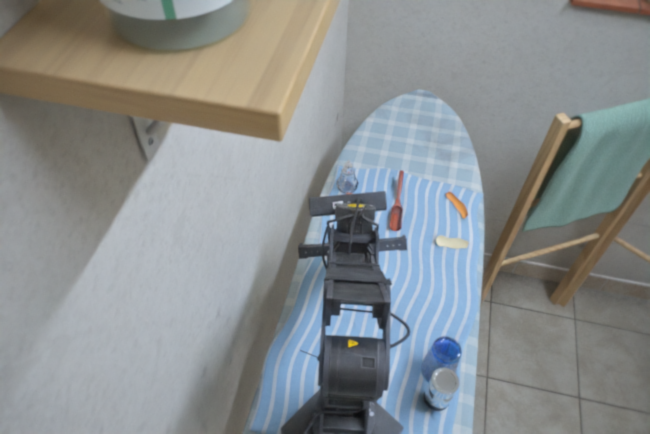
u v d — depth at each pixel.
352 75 1.575
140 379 0.571
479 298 1.033
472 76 1.485
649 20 1.262
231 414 1.001
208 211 0.676
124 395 0.541
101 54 0.288
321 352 0.516
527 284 2.079
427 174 1.226
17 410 0.377
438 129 1.320
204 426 0.841
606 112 1.200
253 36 0.300
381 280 0.595
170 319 0.621
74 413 0.453
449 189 1.195
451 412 0.890
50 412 0.418
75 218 0.402
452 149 1.276
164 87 0.272
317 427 0.791
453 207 1.164
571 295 1.951
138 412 0.583
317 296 1.024
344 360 0.506
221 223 0.734
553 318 1.989
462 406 0.899
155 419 0.635
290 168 1.096
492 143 1.648
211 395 0.846
